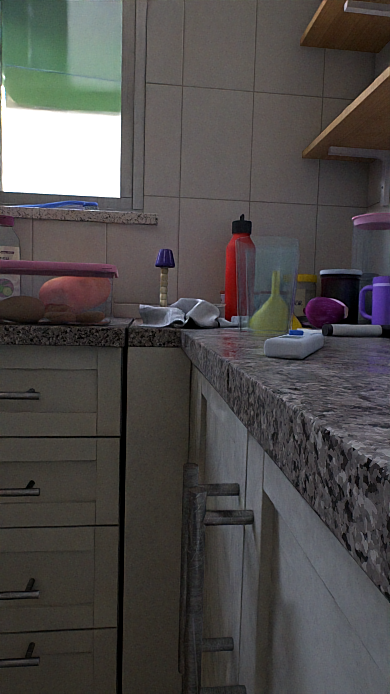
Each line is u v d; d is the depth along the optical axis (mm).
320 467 145
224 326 789
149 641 776
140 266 1304
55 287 1089
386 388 218
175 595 775
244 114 1300
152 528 761
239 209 1321
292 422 173
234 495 361
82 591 781
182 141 1288
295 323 816
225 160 1305
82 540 766
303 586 238
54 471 759
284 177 1327
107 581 776
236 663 358
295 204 1337
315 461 149
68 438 750
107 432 755
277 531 285
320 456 145
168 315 784
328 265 1363
